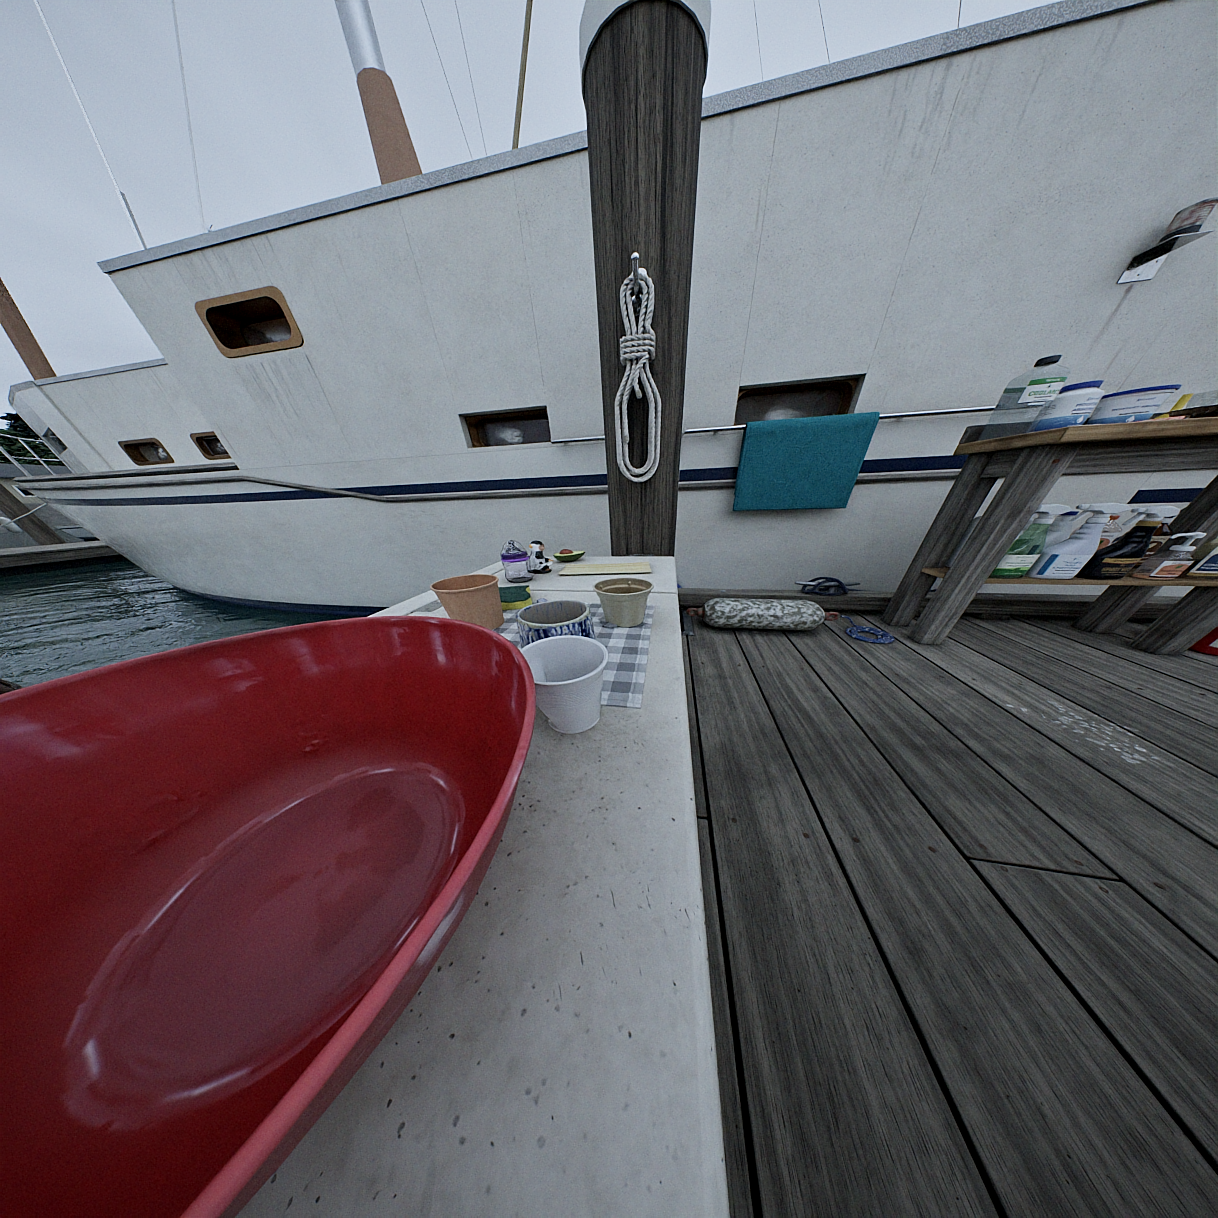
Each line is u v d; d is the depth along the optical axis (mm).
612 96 580
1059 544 882
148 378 2380
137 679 181
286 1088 102
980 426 896
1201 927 385
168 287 1397
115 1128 101
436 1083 110
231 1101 104
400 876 168
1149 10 729
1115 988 342
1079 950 370
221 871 174
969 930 391
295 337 1418
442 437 1560
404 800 211
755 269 1063
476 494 1679
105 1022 124
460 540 1880
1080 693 804
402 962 58
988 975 355
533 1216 89
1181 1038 310
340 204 1145
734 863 471
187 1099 106
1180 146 814
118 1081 111
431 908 65
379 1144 100
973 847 478
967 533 1009
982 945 378
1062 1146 263
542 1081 110
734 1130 275
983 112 835
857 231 981
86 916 146
